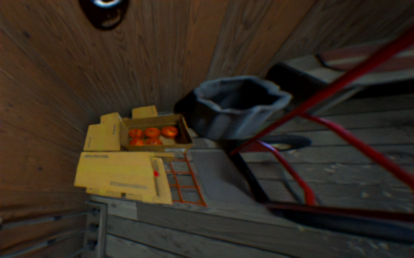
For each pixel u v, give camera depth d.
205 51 0.716
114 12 0.602
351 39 0.595
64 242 0.689
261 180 0.703
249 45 0.661
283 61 0.682
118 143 0.824
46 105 0.804
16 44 0.699
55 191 0.717
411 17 0.508
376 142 0.613
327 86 0.310
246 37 0.634
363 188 0.549
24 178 0.570
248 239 0.585
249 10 0.542
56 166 0.766
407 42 0.211
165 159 0.875
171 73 0.865
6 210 0.481
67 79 1.023
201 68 0.812
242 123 0.669
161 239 0.701
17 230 0.500
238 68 0.781
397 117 0.637
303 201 0.590
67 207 0.773
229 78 0.734
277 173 0.682
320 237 0.517
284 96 0.556
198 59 0.757
